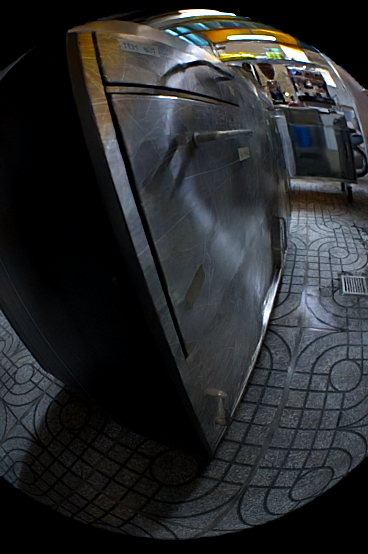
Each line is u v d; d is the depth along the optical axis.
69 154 0.129
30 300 0.303
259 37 1.150
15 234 0.223
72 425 0.638
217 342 0.340
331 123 1.321
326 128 1.401
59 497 0.335
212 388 0.318
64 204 0.156
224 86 0.319
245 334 0.481
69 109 0.109
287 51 1.259
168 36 0.168
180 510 0.331
